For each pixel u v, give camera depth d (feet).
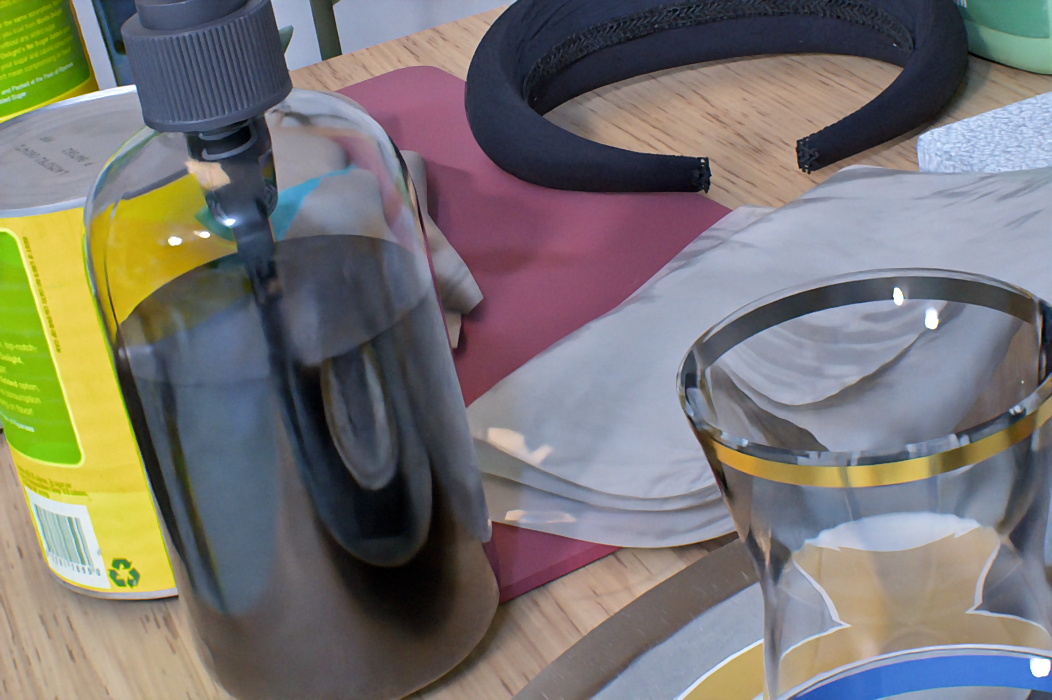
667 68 2.561
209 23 1.363
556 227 2.195
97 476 1.643
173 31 1.362
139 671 1.615
